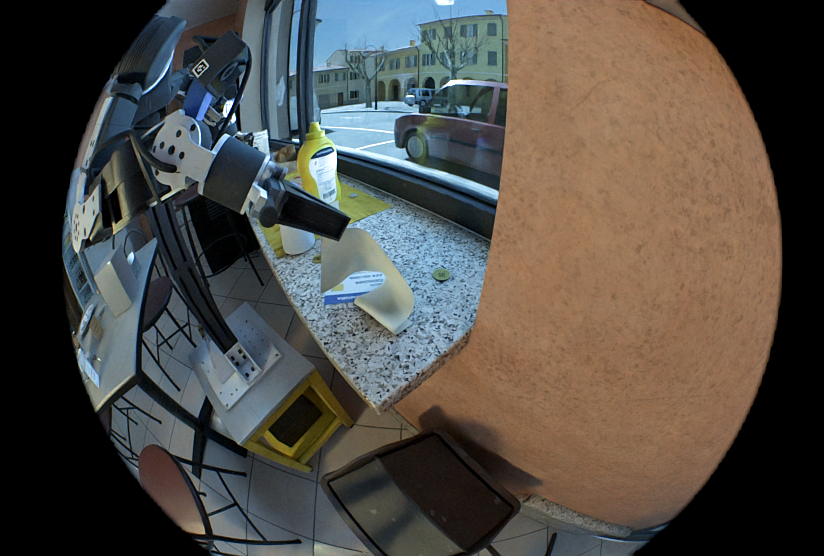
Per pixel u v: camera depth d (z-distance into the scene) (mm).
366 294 323
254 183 159
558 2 69
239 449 551
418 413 615
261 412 395
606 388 168
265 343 544
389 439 765
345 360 250
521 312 224
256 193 150
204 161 120
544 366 225
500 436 353
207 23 816
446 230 459
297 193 187
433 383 438
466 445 492
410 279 356
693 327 86
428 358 257
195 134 107
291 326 1177
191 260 316
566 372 204
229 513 254
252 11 663
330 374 984
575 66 97
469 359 318
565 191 150
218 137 146
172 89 209
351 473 312
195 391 706
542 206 169
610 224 132
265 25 820
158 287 660
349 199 564
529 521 462
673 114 60
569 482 255
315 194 471
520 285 213
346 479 305
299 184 588
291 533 311
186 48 841
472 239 438
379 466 311
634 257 124
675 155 73
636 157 98
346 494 283
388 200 558
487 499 279
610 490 173
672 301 102
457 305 319
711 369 63
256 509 348
